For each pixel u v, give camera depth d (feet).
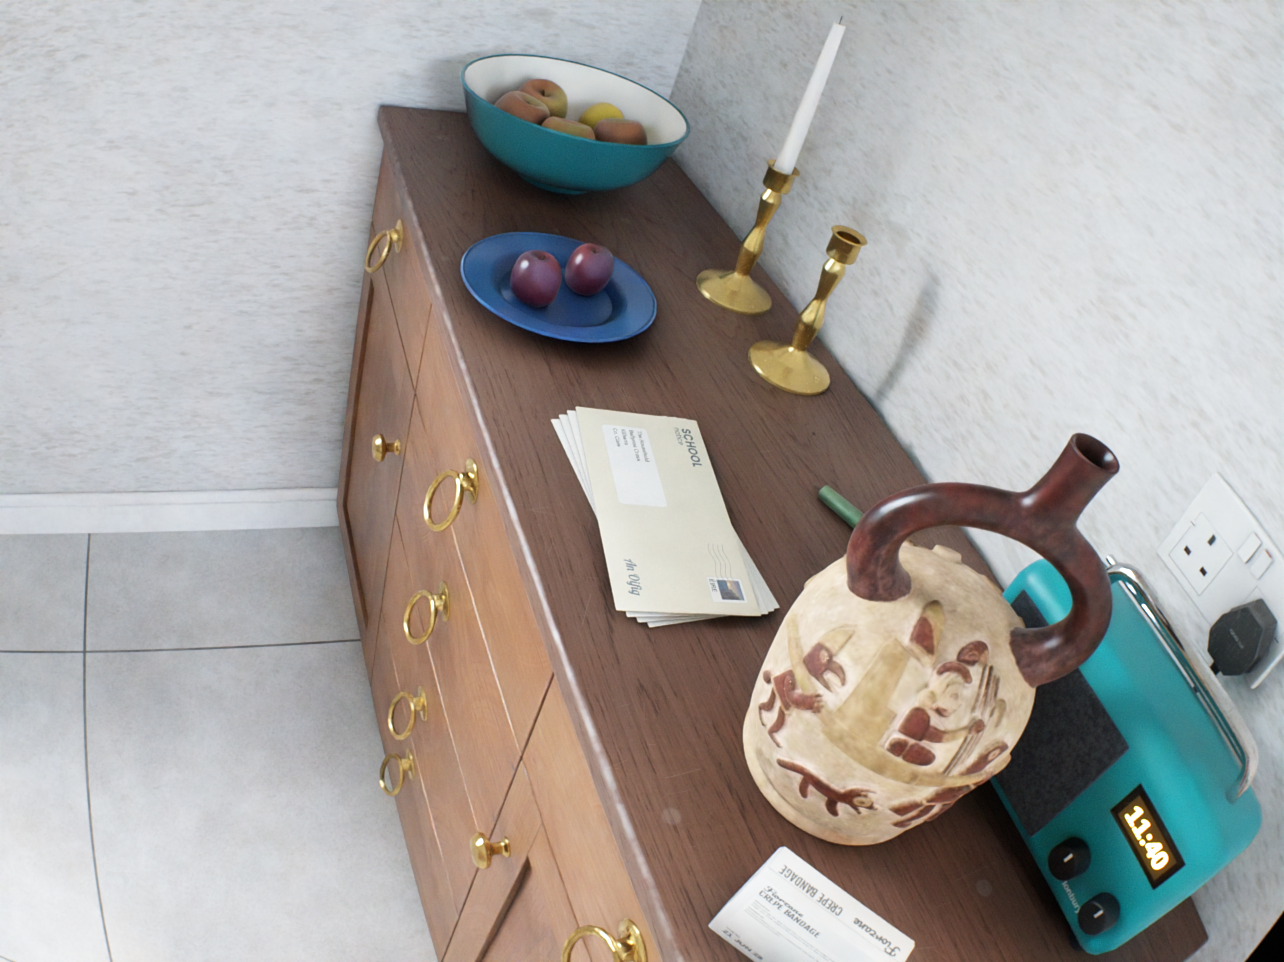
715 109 4.101
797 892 1.415
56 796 3.759
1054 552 1.453
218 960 3.474
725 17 3.983
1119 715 1.614
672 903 1.602
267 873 3.910
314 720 4.640
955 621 1.600
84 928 3.289
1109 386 2.286
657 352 2.994
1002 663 1.569
